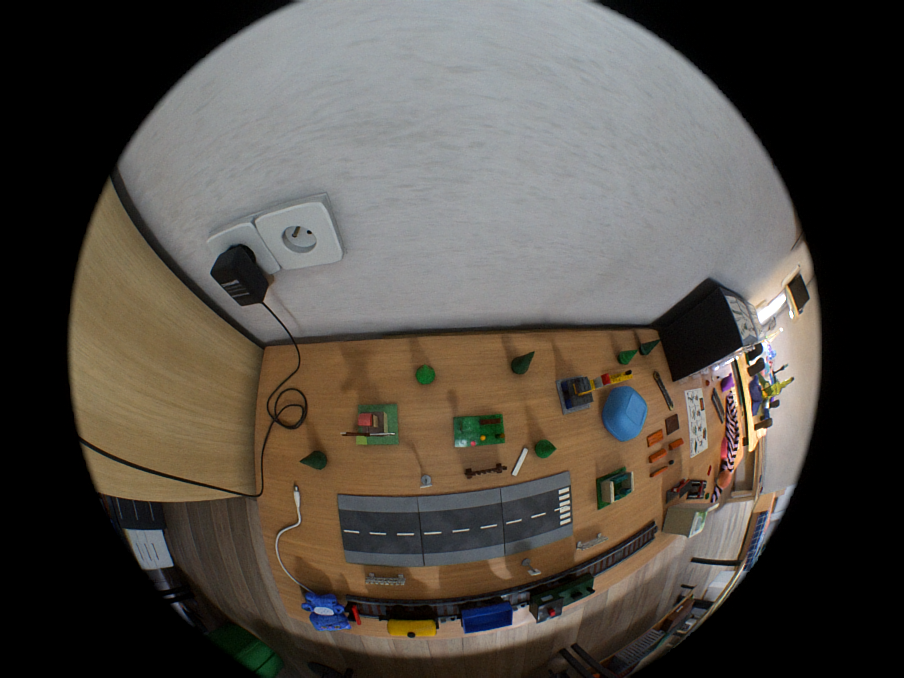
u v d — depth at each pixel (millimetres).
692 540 632
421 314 385
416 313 381
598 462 335
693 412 374
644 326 498
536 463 336
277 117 81
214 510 686
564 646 410
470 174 168
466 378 387
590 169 149
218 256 159
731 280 256
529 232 233
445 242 245
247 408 329
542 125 117
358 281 291
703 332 305
